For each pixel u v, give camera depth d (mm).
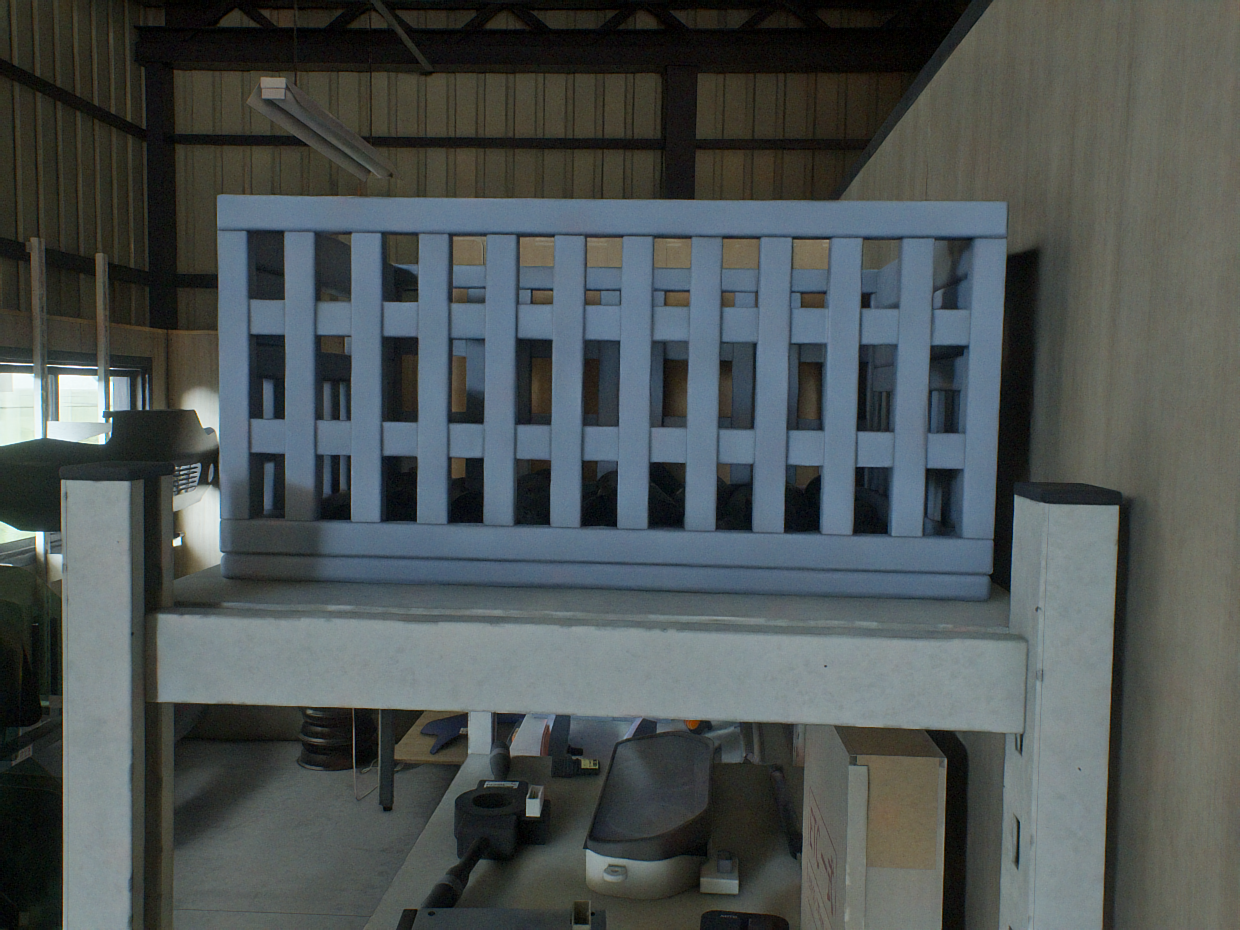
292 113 3618
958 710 470
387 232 562
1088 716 455
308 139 3969
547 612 509
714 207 549
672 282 846
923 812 683
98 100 5231
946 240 554
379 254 562
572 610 512
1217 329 401
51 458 4065
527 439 565
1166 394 441
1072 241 553
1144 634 457
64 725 483
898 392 550
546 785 1288
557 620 489
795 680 474
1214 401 402
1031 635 463
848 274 548
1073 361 546
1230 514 388
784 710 475
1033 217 616
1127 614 474
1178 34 441
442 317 562
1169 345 440
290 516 574
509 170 5626
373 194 5660
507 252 558
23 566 4467
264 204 563
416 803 4890
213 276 5689
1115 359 494
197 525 5676
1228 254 395
